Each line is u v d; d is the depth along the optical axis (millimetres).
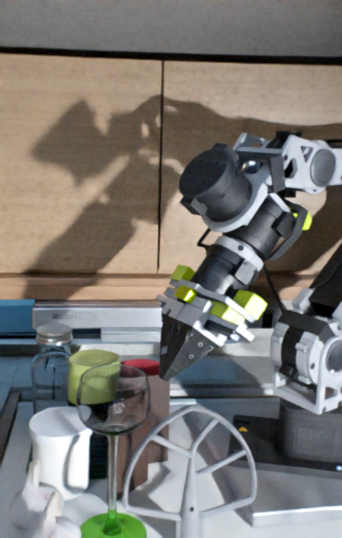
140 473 807
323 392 802
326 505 756
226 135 966
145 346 1233
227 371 1162
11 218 963
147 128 953
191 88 947
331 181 747
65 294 999
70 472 770
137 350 1233
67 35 968
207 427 676
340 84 966
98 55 1109
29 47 1011
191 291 692
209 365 1187
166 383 840
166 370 696
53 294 998
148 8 885
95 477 824
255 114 963
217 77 947
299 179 702
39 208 964
